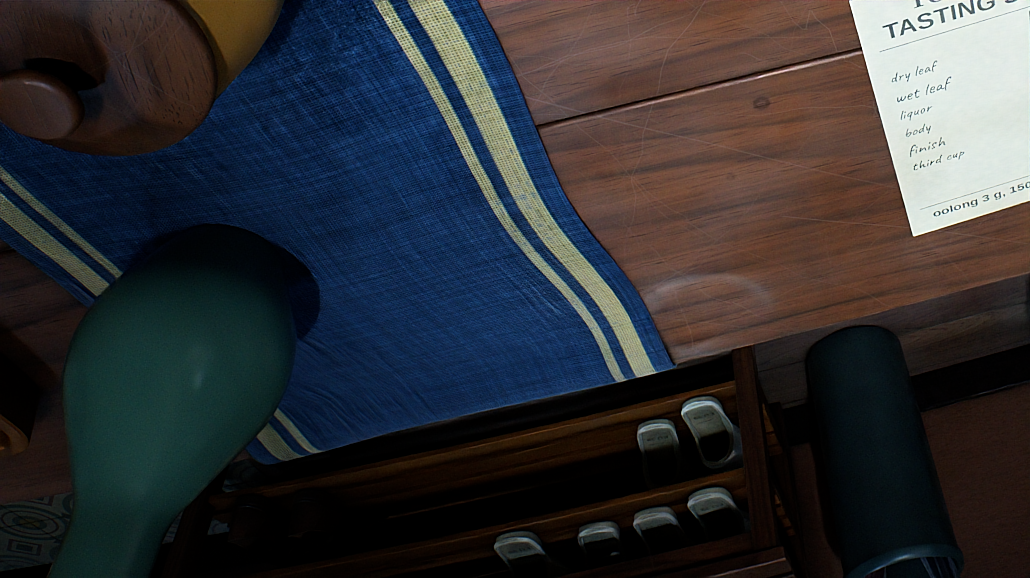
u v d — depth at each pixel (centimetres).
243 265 30.9
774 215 38.4
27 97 17.5
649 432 158.3
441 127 31.8
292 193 32.4
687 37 31.8
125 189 30.7
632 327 41.0
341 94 30.2
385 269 35.7
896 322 175.5
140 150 20.9
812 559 162.2
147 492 24.9
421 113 31.3
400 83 30.4
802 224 39.1
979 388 184.2
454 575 148.1
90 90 19.0
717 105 34.0
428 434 169.2
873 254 41.4
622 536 149.6
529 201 34.9
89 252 32.1
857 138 36.6
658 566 132.5
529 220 35.5
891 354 169.7
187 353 27.1
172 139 20.9
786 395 184.2
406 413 41.7
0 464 39.2
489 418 169.5
